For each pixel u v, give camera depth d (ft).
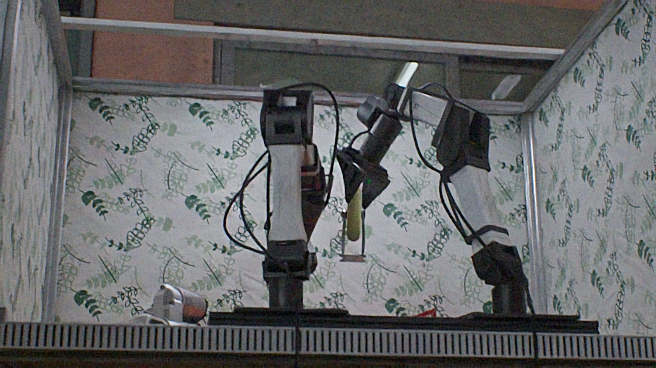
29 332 5.530
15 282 7.196
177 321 7.003
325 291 9.192
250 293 9.081
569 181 8.957
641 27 7.662
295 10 10.565
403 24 10.745
